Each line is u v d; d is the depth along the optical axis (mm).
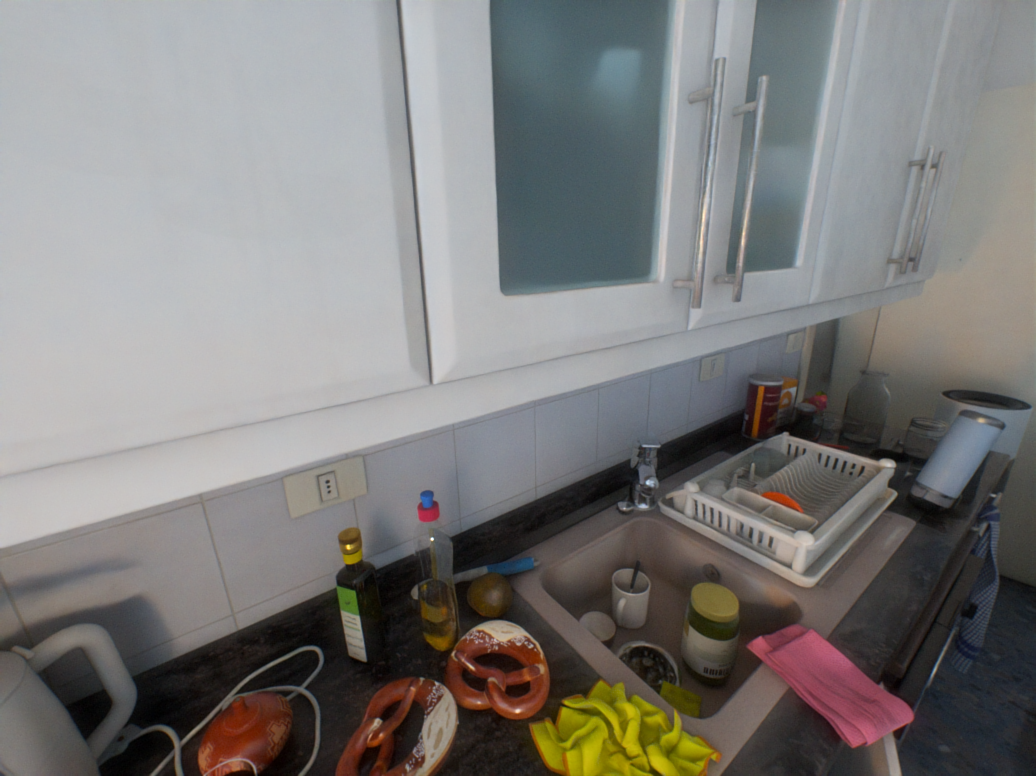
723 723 599
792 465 1124
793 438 1248
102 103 242
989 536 1183
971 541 1053
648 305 565
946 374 2054
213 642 670
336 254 330
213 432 328
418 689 636
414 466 815
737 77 567
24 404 250
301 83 293
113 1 236
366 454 754
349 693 657
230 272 294
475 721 614
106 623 587
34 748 433
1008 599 1938
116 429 278
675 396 1287
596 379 569
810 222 784
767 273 733
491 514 958
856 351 2339
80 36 232
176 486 321
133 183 256
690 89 520
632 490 1096
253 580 689
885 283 1113
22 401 250
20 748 423
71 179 241
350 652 699
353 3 301
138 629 611
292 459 366
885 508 1032
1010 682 1577
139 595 602
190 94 262
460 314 405
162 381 286
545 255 459
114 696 548
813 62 685
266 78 282
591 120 455
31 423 254
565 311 482
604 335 529
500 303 429
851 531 981
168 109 258
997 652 1692
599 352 561
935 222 1248
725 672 809
